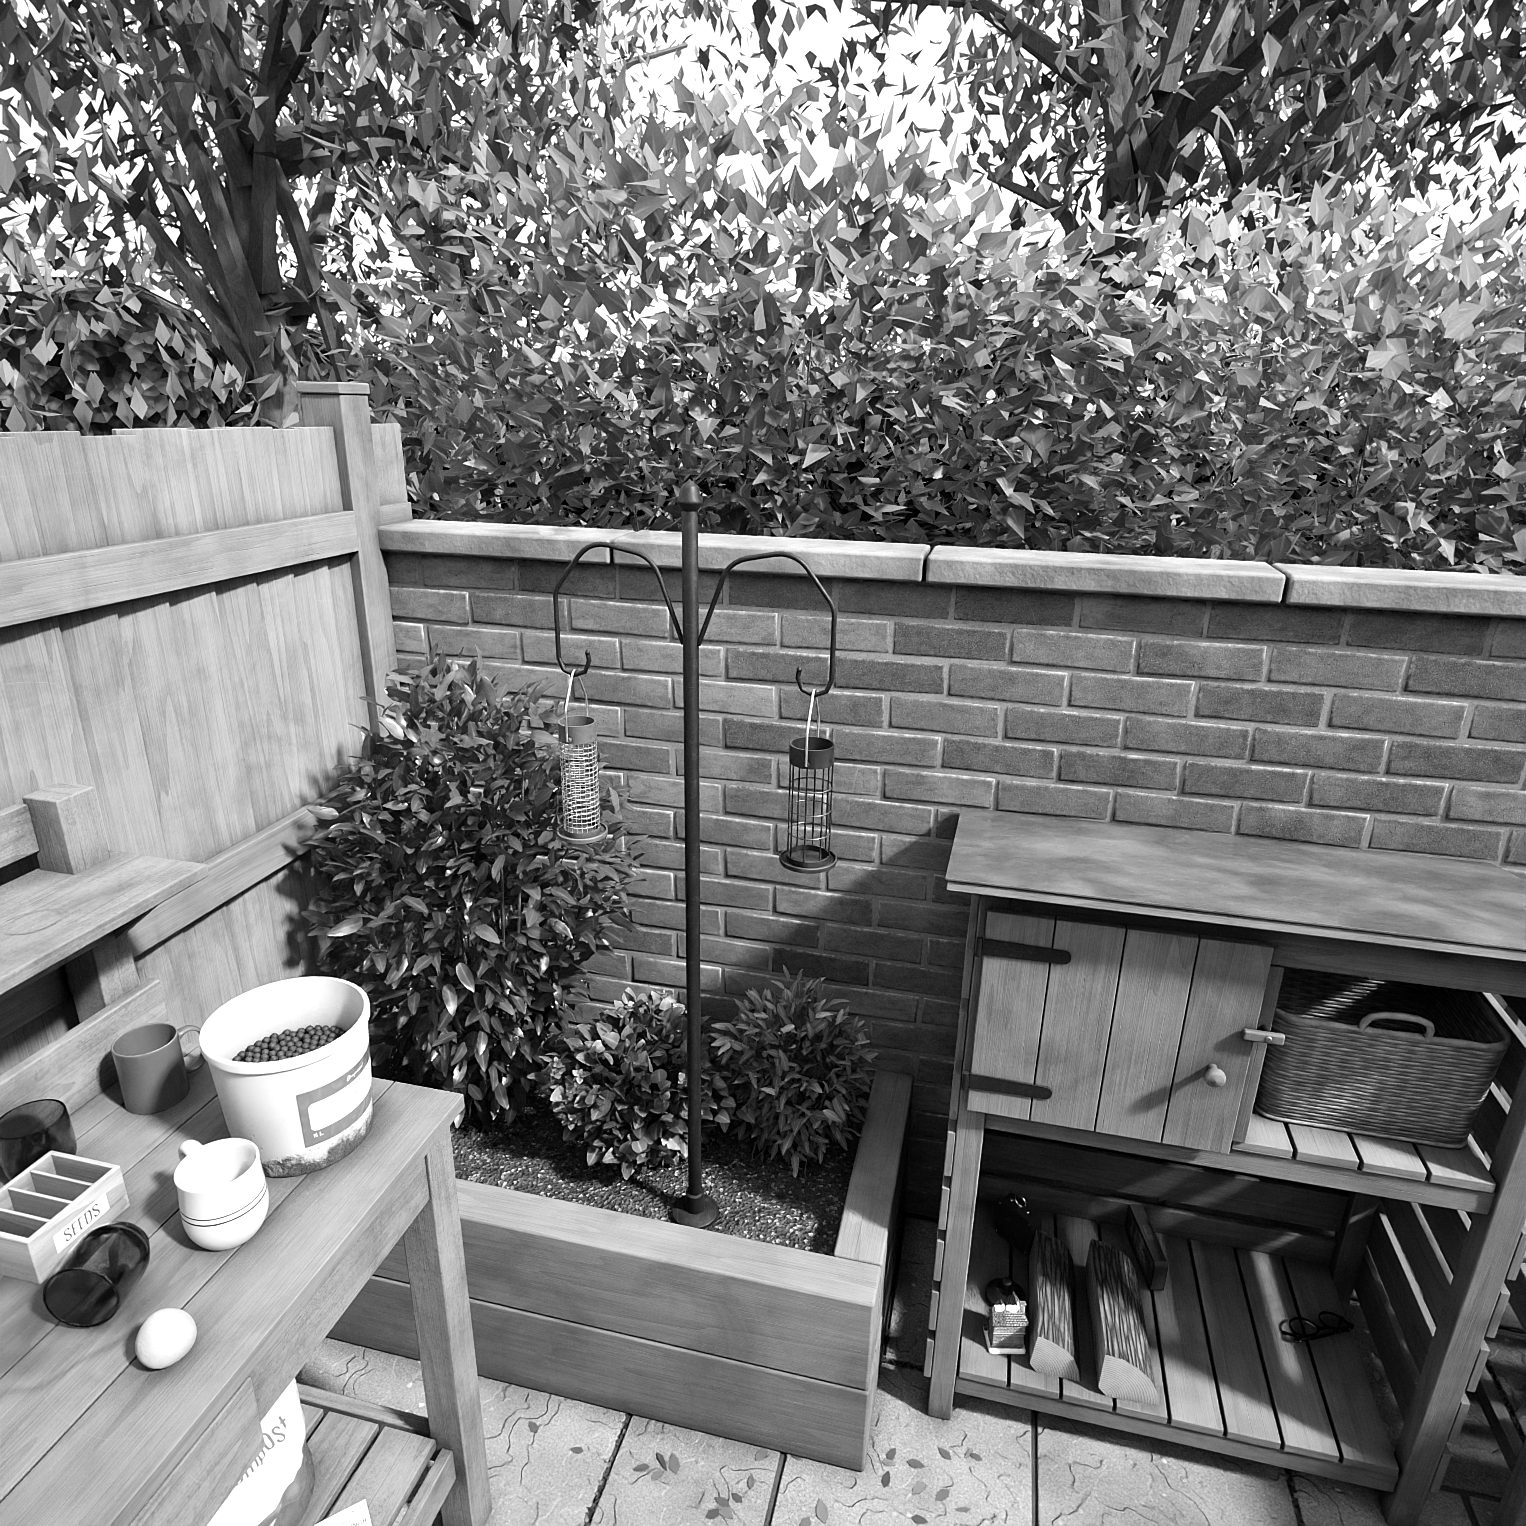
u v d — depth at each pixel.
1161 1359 1.897
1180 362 2.236
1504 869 1.810
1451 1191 1.511
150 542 1.543
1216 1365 1.875
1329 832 1.860
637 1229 1.809
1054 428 2.198
